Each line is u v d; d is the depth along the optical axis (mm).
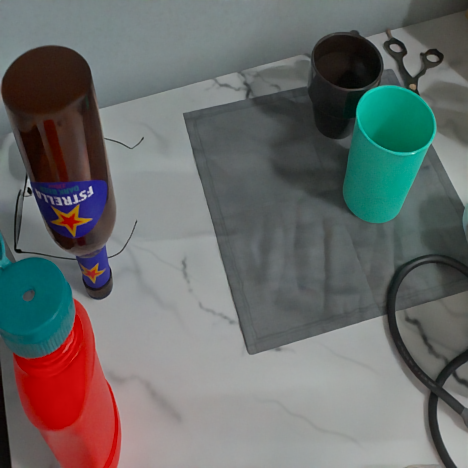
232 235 592
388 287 566
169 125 666
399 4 732
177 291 560
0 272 321
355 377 521
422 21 768
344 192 612
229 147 650
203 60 682
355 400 510
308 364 526
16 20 565
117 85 662
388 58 731
